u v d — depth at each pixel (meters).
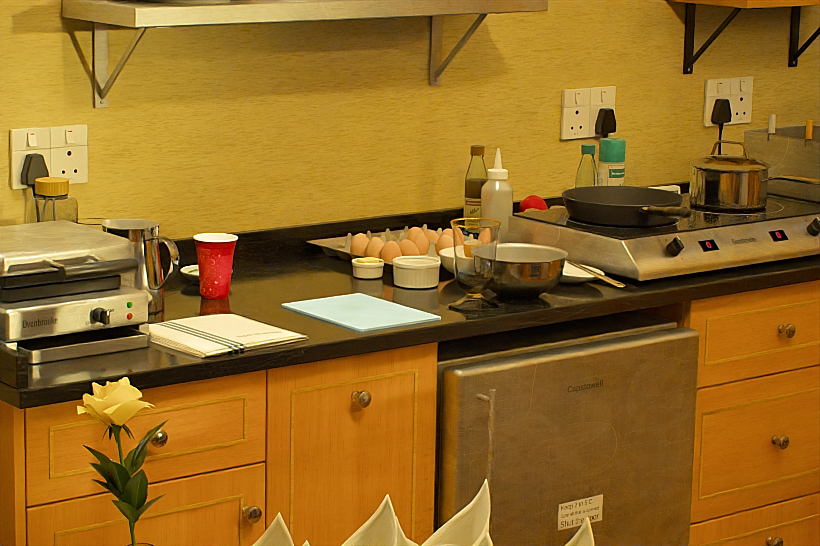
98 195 3.970
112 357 3.346
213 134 4.107
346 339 3.503
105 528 3.303
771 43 5.050
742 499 4.236
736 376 4.162
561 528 3.867
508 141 4.583
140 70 3.981
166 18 3.694
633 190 4.318
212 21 3.754
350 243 4.206
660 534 4.037
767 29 5.033
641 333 3.969
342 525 3.601
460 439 3.677
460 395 3.661
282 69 4.182
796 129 4.753
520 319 3.737
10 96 3.821
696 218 4.234
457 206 4.524
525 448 3.777
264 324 3.571
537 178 4.654
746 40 4.994
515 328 3.733
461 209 4.505
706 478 4.158
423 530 3.717
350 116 4.306
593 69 4.704
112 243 3.427
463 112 4.491
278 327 3.579
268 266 4.095
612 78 4.744
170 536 3.382
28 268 3.336
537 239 4.185
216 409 3.396
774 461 4.277
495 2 4.154
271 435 3.474
